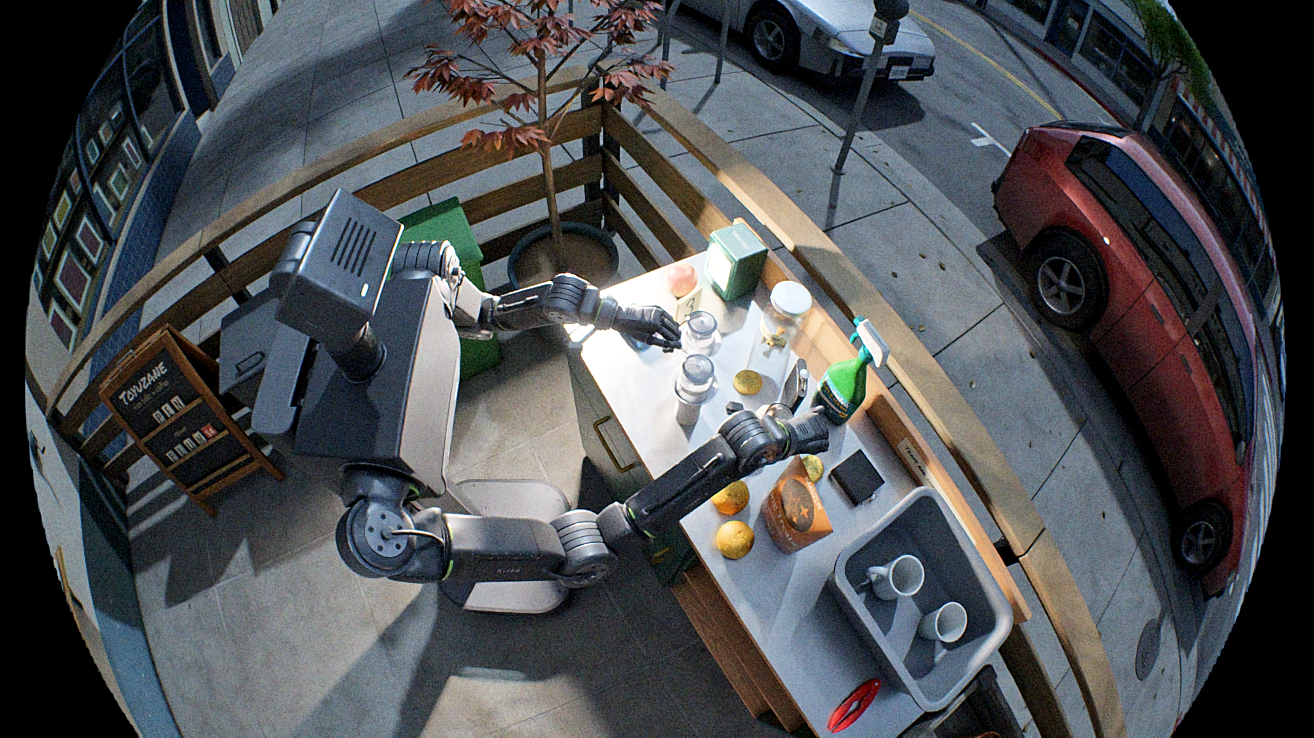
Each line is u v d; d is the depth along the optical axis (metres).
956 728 0.959
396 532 0.498
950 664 0.753
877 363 0.894
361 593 1.554
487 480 1.595
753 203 1.312
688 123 1.503
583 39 1.130
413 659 1.455
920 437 0.980
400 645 1.475
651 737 1.391
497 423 1.969
